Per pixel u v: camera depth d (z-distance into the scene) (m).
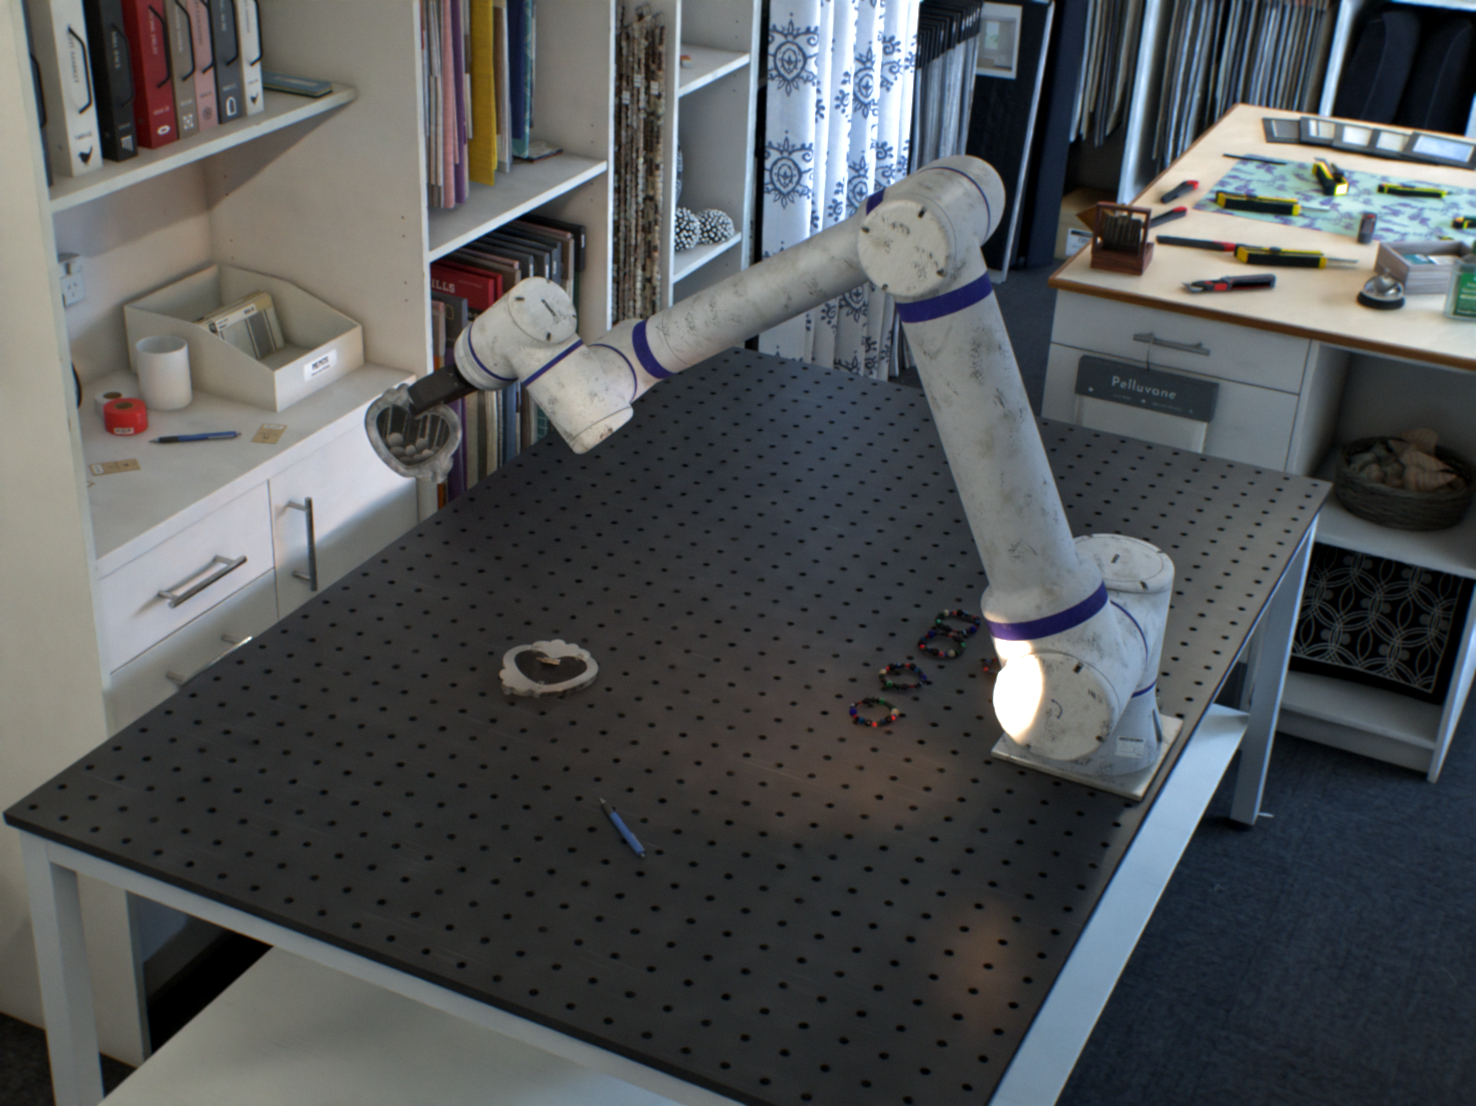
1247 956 3.671
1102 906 3.394
